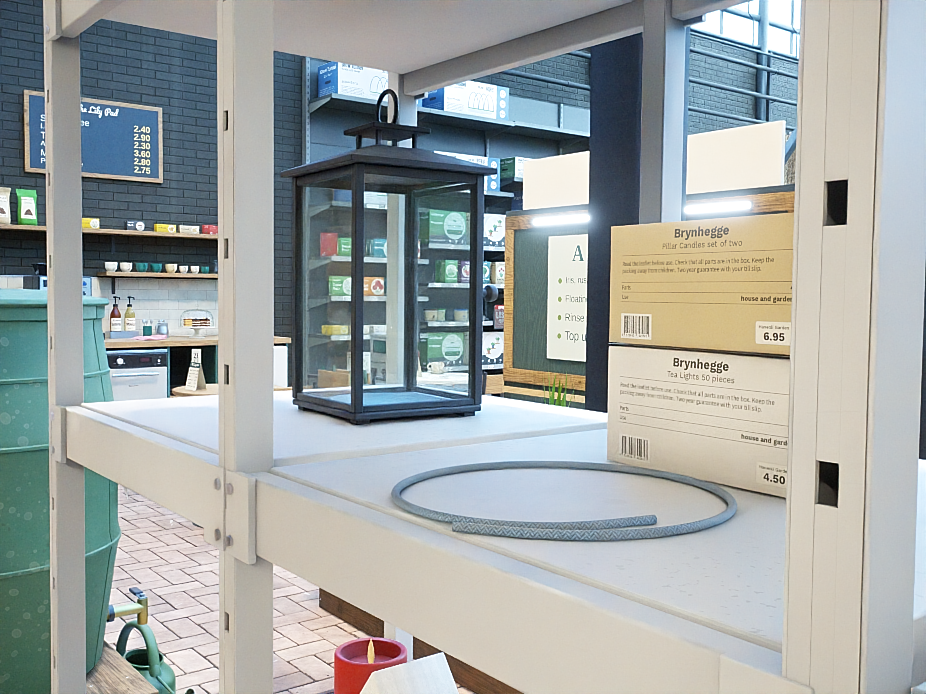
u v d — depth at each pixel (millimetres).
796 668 260
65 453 847
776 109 12032
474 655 381
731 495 479
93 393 1971
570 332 3906
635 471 553
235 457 552
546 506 468
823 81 250
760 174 3190
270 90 554
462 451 628
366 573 446
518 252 4163
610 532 403
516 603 360
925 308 6006
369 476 540
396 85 1077
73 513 873
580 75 9874
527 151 9271
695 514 455
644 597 331
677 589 339
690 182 3423
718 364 523
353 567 455
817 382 253
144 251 7043
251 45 546
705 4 741
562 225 3931
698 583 346
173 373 7223
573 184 3898
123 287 6950
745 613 314
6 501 1802
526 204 4132
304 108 7757
